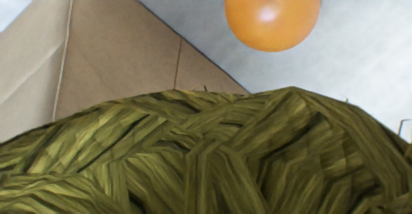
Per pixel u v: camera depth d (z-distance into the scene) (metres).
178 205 0.097
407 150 0.100
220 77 0.421
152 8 0.408
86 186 0.098
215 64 0.426
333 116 0.100
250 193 0.095
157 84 0.376
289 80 0.432
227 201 0.096
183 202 0.097
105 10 0.373
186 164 0.097
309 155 0.096
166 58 0.394
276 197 0.095
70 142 0.100
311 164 0.095
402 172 0.098
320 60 0.427
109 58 0.352
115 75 0.350
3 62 0.373
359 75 0.433
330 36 0.421
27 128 0.299
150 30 0.396
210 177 0.096
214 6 0.409
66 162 0.099
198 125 0.100
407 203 0.098
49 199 0.098
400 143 0.102
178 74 0.396
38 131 0.110
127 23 0.383
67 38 0.328
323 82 0.434
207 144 0.098
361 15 0.416
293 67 0.429
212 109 0.102
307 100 0.102
